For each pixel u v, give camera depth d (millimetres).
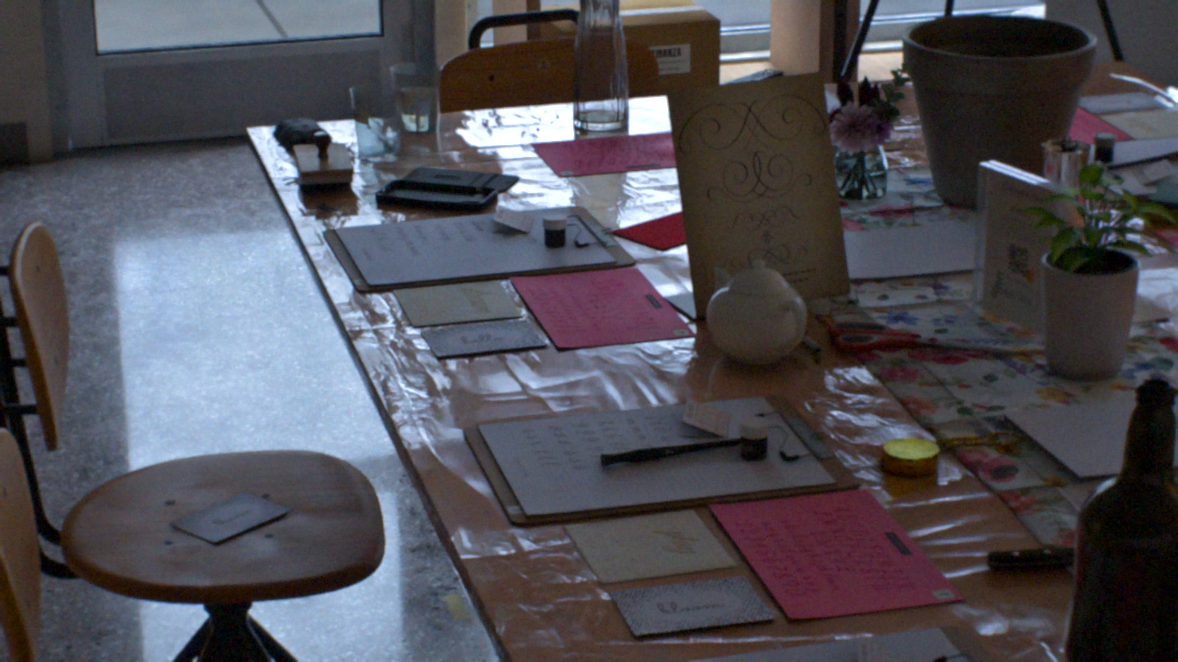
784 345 2679
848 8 6072
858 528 2315
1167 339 2772
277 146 3533
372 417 4585
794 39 6261
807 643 2104
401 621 3814
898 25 6704
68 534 3035
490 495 2395
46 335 3016
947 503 2369
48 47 6124
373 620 3818
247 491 3150
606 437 2512
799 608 2159
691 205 2835
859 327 2799
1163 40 5547
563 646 2103
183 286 5278
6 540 2335
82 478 4334
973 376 2674
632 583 2214
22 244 2958
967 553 2266
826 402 2611
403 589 3917
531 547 2286
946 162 3213
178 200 5851
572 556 2267
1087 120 3615
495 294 2930
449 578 3953
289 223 3244
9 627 2126
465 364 2723
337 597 3893
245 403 4655
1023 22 3312
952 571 2231
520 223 3153
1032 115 3142
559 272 3006
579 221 3177
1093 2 5600
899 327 2817
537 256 3048
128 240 5573
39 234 3054
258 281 5304
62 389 3069
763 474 2422
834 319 2842
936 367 2700
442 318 2855
